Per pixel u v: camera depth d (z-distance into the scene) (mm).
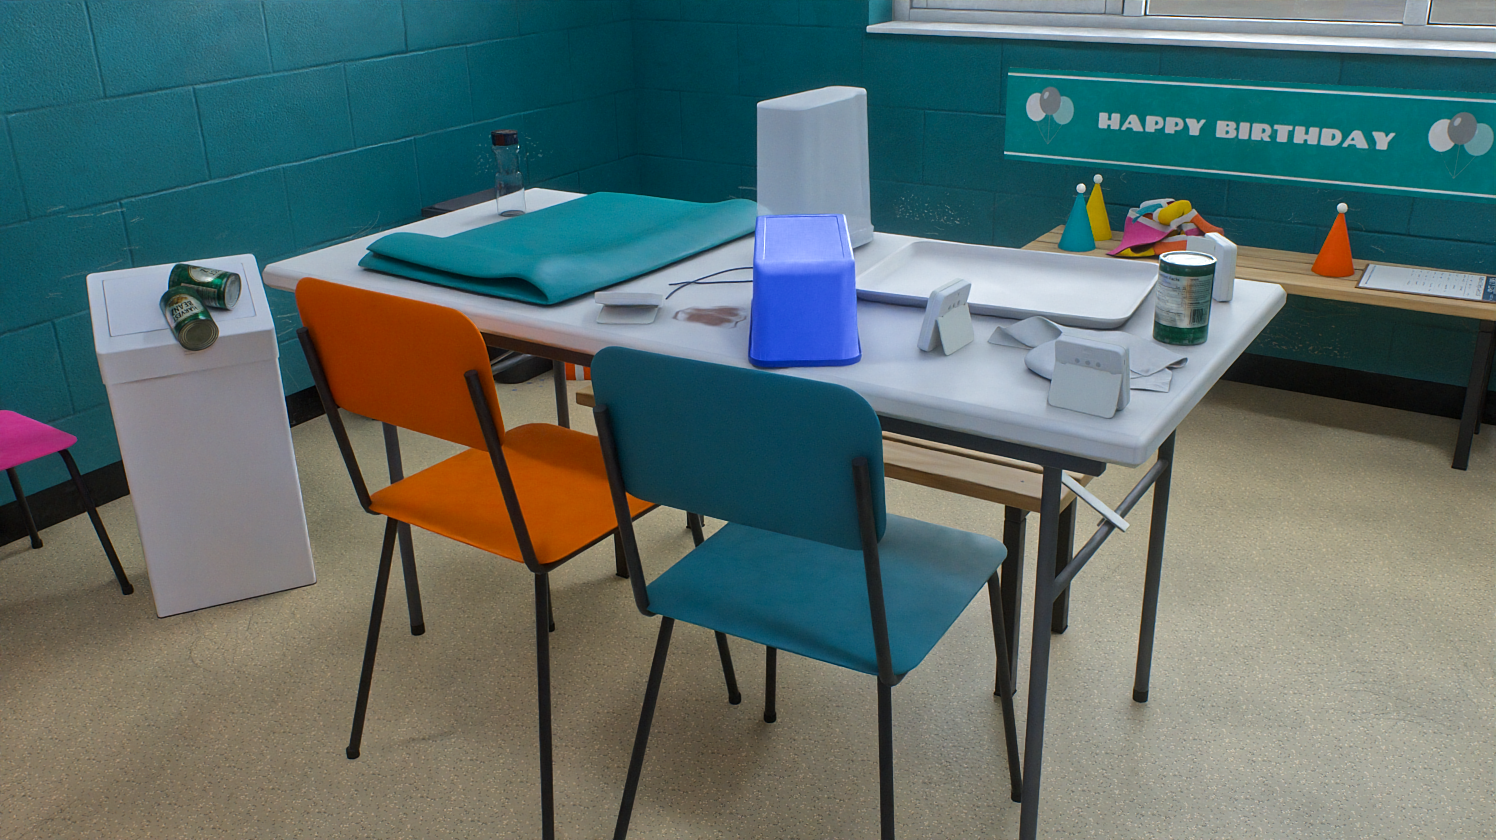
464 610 2598
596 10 4223
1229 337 1764
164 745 2207
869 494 1409
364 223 3590
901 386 1622
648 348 1804
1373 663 2350
